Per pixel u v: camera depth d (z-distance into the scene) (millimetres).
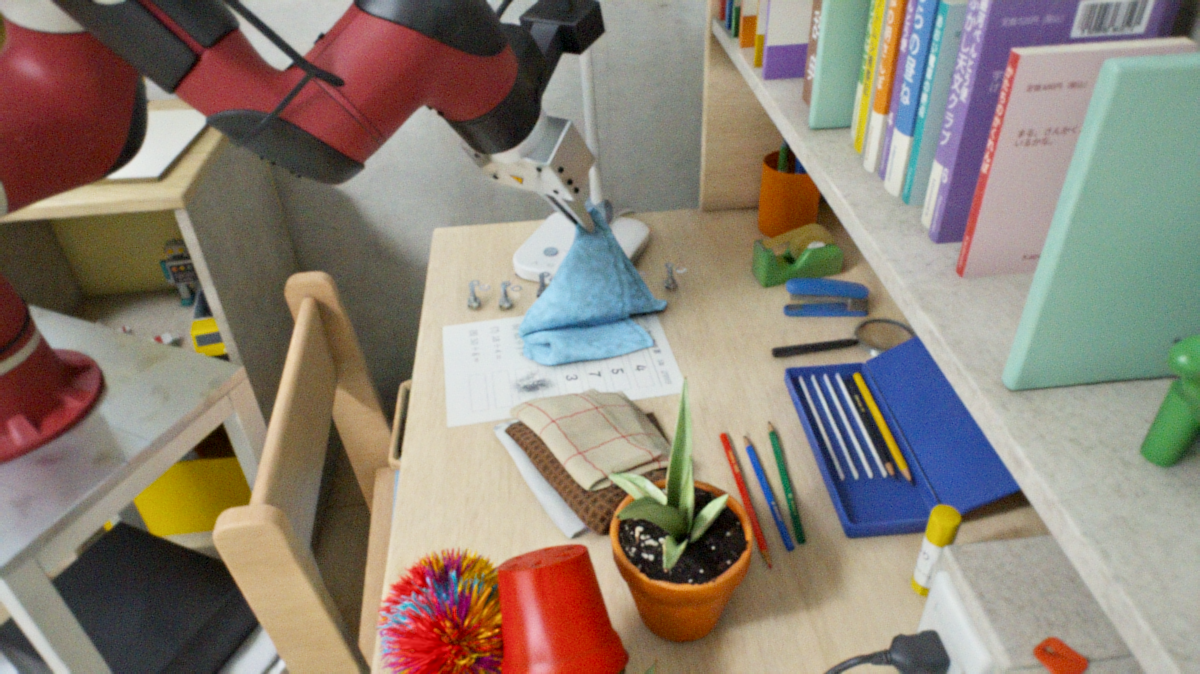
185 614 1176
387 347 1855
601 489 746
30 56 777
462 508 775
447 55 631
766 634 659
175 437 955
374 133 631
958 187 566
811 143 736
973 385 469
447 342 983
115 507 899
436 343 984
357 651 878
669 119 1605
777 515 747
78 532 863
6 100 765
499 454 831
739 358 942
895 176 645
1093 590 375
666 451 795
